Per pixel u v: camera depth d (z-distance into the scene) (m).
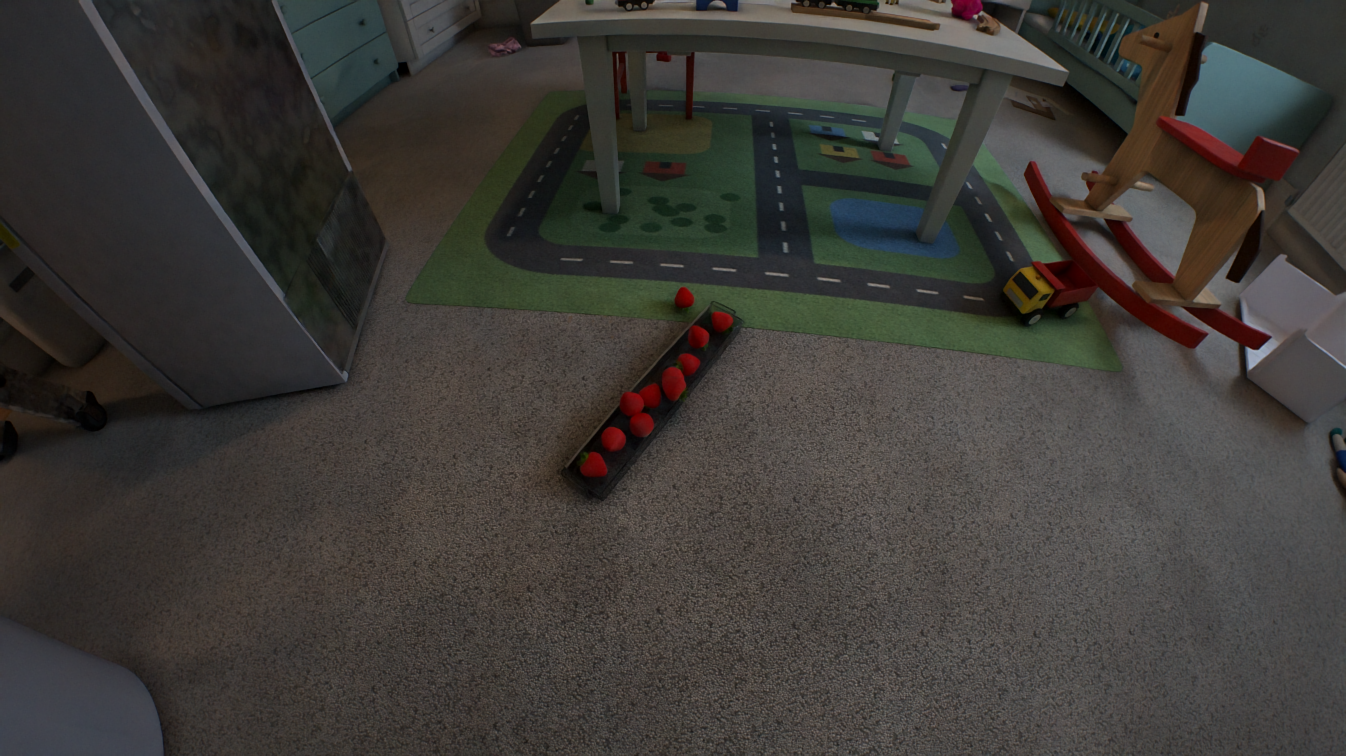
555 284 1.066
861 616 0.627
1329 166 0.872
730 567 0.686
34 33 0.311
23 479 0.812
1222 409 0.765
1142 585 0.588
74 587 0.658
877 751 0.518
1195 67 0.694
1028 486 0.718
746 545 0.704
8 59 0.316
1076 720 0.495
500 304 1.042
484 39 2.475
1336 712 0.379
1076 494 0.698
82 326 1.014
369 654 0.622
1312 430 0.699
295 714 0.564
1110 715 0.488
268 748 0.532
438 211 1.302
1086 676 0.527
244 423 0.886
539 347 0.962
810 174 1.314
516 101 1.776
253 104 0.646
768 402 0.856
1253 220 0.632
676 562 0.695
